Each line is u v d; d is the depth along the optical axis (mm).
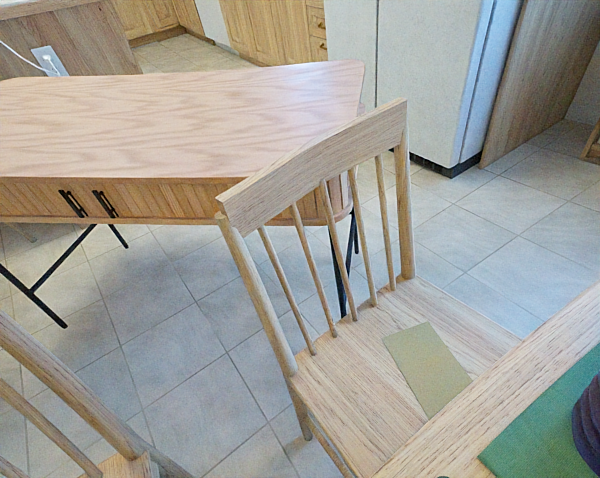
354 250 1592
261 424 1154
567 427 366
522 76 1655
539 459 351
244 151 827
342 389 725
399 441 651
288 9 2588
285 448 1097
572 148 1899
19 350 509
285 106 963
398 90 1801
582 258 1428
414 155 1985
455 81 1538
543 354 418
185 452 1136
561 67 1792
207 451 1127
